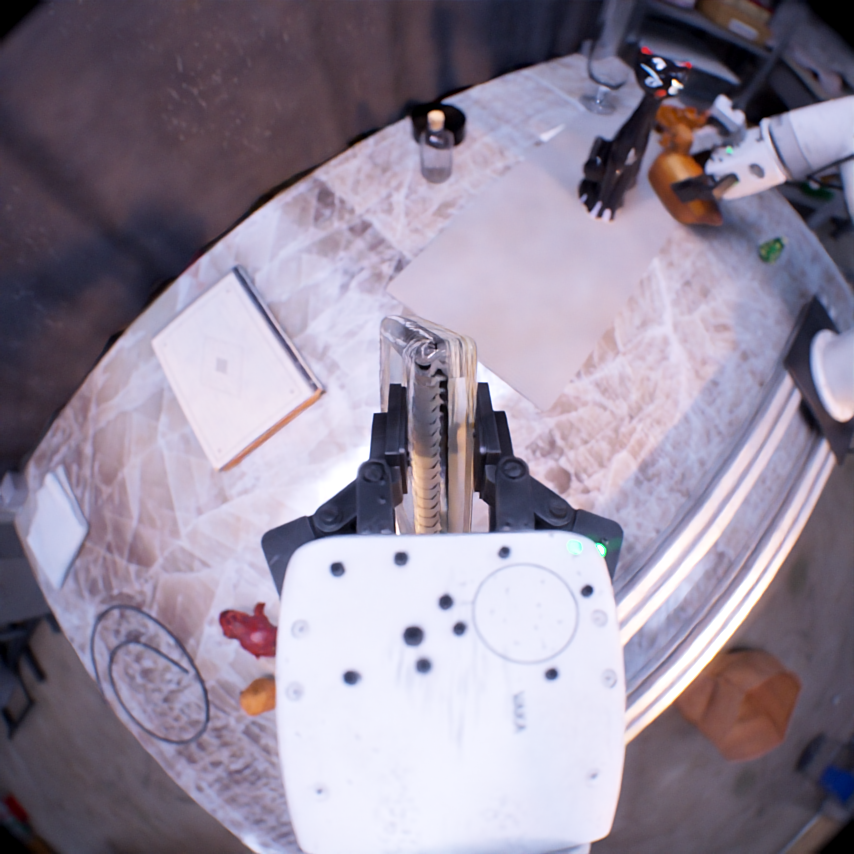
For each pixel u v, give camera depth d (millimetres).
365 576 109
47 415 408
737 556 369
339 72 344
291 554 130
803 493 337
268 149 391
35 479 403
